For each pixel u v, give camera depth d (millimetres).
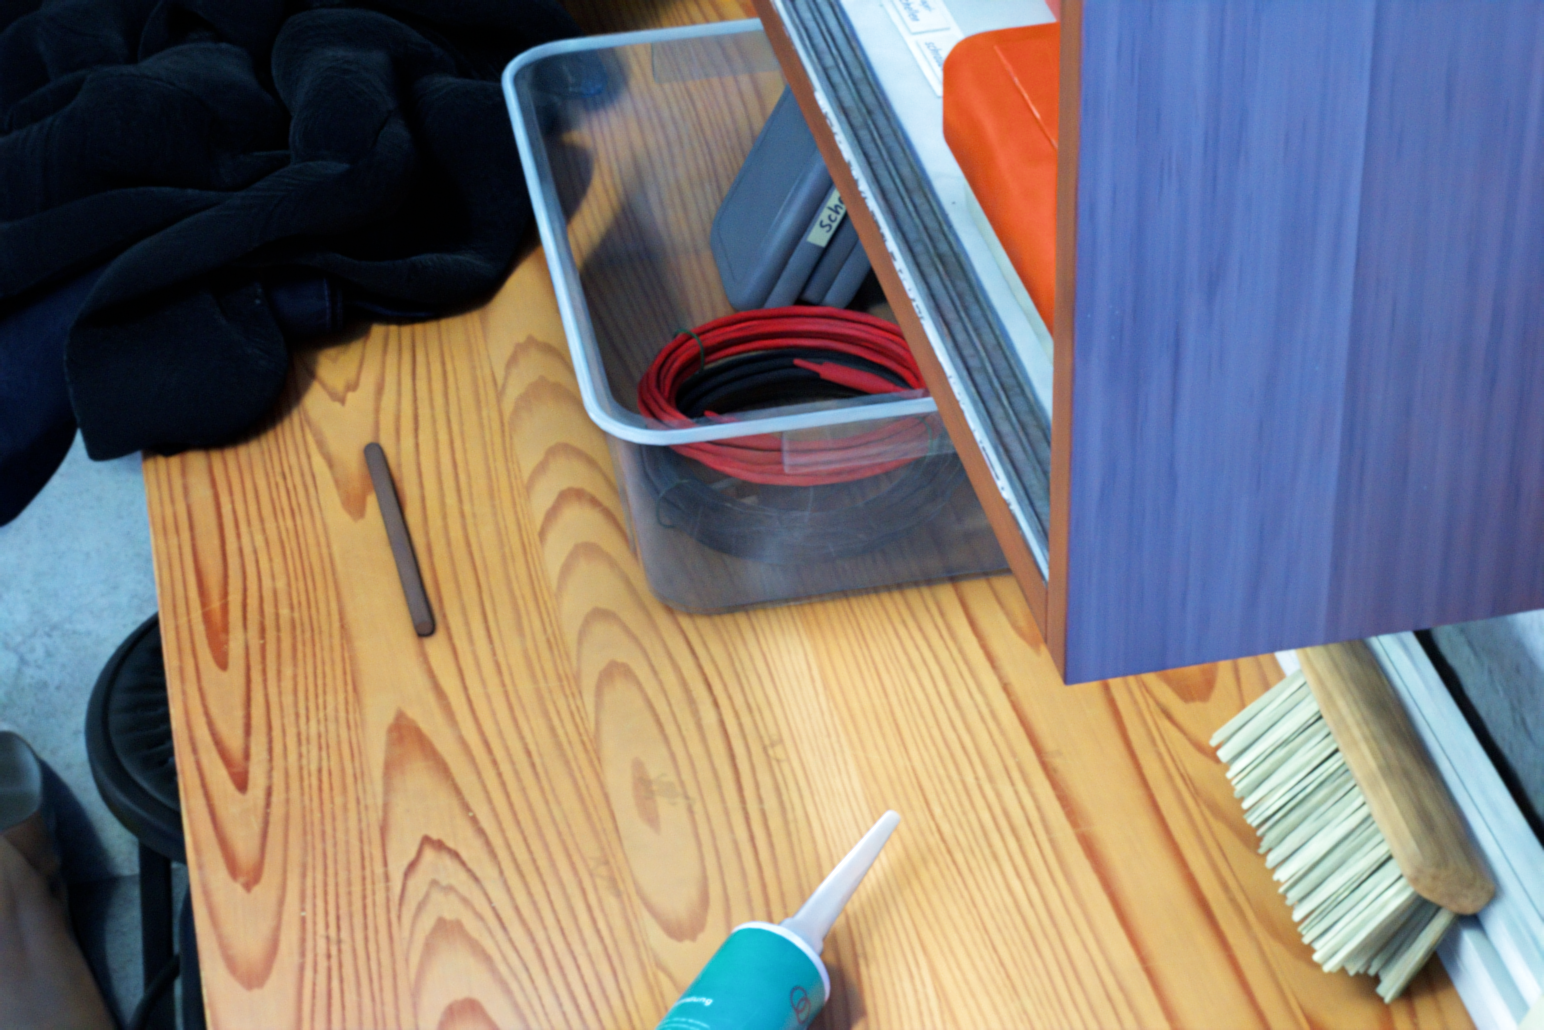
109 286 1783
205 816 1568
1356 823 1449
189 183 1869
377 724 1618
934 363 1022
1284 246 852
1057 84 1025
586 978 1474
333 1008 1464
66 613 2494
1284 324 866
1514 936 1403
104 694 2101
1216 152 832
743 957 1409
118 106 1834
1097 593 904
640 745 1599
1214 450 884
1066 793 1562
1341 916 1431
